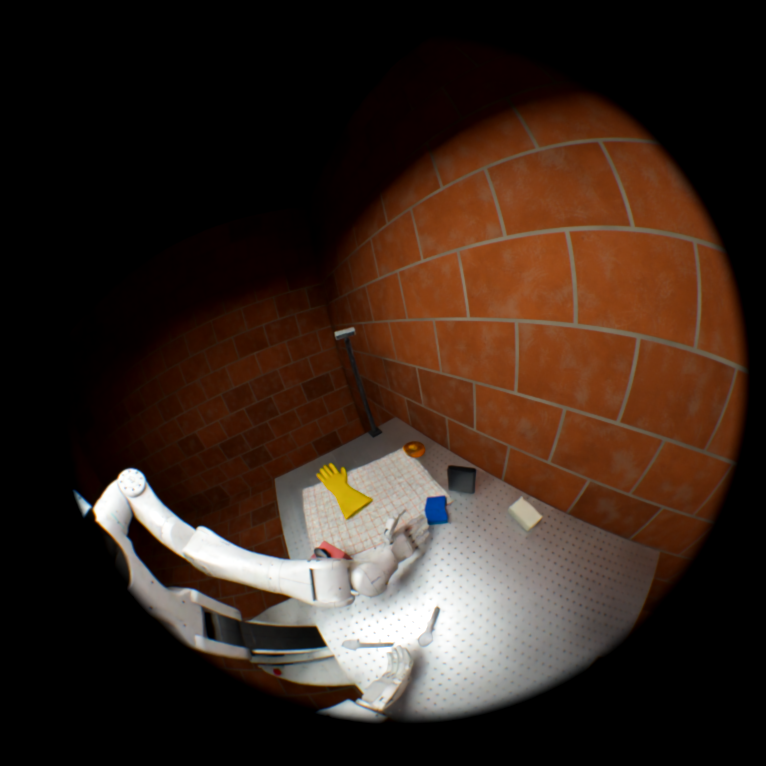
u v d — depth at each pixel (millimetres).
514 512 435
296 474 800
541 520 395
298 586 169
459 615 214
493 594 245
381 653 126
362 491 677
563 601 134
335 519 561
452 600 261
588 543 245
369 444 954
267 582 155
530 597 195
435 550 418
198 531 169
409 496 625
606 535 224
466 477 549
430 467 743
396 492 652
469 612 216
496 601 223
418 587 316
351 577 227
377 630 195
